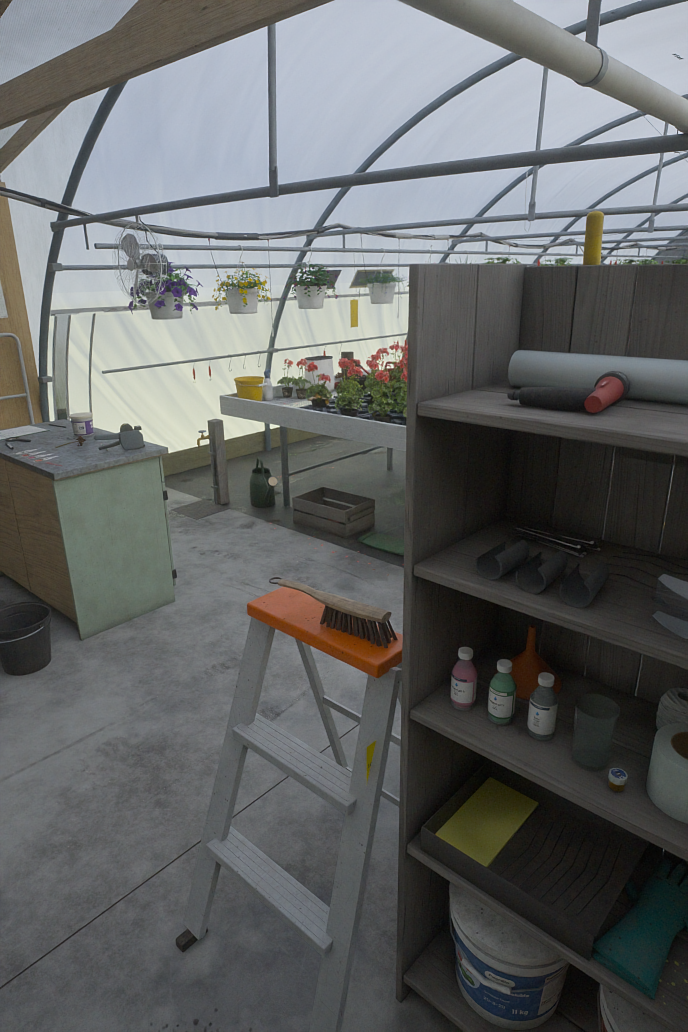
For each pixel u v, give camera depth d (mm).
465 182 6154
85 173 3876
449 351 1144
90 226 4259
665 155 7330
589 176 7247
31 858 2048
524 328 1301
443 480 1223
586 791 1102
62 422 4021
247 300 4649
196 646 3216
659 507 1216
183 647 3209
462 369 1187
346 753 2479
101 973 1703
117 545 3315
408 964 1600
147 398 5630
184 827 2157
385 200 5794
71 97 2399
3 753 2508
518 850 1412
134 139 3808
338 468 6110
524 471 1386
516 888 1265
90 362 5046
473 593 1131
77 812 2224
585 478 1299
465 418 1049
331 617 1498
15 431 3785
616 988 1149
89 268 4412
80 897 1916
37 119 3759
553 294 1244
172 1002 1632
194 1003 1629
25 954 1754
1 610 3084
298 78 3809
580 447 1289
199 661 3090
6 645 2917
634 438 878
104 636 3320
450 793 1561
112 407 5414
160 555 3523
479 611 1455
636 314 1154
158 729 2629
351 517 4447
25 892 1934
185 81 3521
